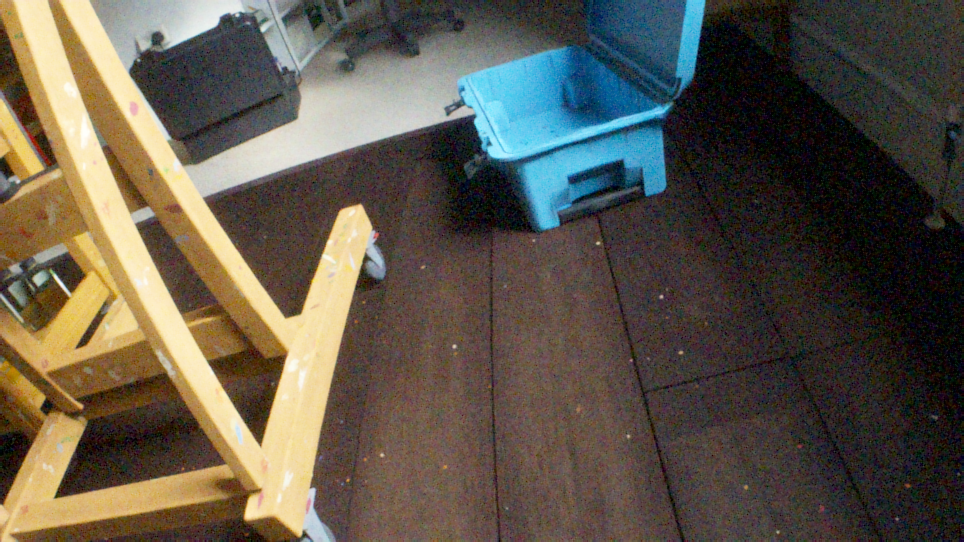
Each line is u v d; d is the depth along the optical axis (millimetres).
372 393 870
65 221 502
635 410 796
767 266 982
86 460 817
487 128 1088
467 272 1065
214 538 694
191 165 1791
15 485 587
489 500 716
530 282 1020
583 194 1150
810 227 1049
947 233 999
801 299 917
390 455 780
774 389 796
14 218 473
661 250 1044
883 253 976
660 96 1089
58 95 334
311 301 801
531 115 1472
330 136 1691
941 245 977
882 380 784
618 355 873
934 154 1042
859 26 1201
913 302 884
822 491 677
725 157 1264
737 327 887
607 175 1145
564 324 934
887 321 862
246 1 2134
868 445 714
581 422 791
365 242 986
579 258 1054
